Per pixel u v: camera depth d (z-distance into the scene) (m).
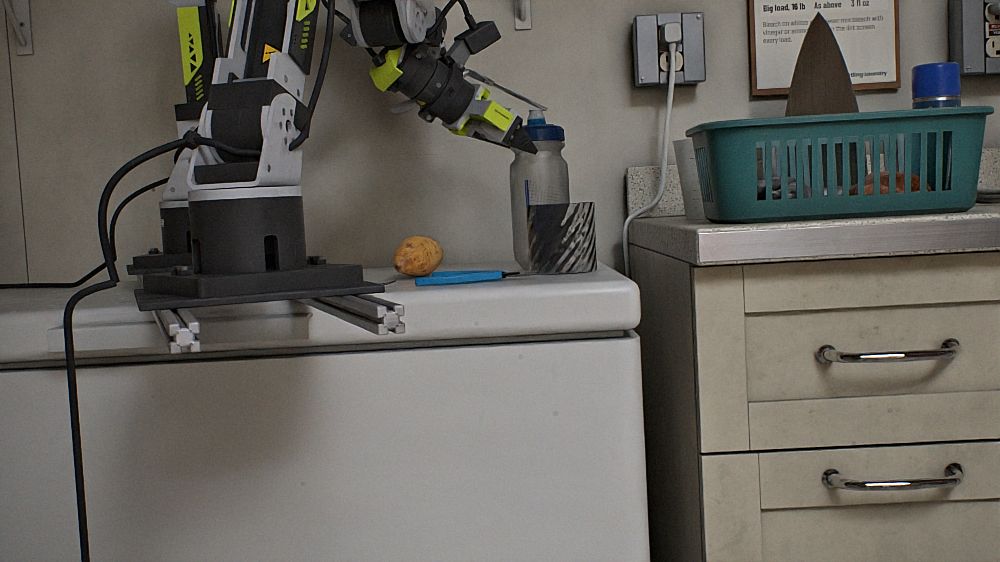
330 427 1.180
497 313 1.168
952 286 1.178
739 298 1.179
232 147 0.937
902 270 1.177
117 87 1.739
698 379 1.185
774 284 1.178
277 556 1.189
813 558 1.205
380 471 1.183
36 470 1.183
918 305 1.187
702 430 1.188
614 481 1.184
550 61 1.736
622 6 1.730
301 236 0.948
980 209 1.273
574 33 1.733
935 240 1.143
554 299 1.167
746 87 1.738
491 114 1.281
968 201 1.202
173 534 1.188
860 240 1.143
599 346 1.174
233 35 0.998
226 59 0.979
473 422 1.179
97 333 1.135
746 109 1.741
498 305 1.167
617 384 1.177
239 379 1.176
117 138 1.744
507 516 1.186
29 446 1.181
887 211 1.199
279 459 1.182
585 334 1.189
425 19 1.293
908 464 1.191
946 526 1.203
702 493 1.195
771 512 1.202
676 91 1.739
